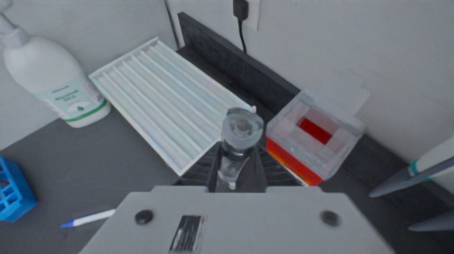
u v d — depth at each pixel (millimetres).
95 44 543
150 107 394
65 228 378
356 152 373
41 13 435
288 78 431
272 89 448
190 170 139
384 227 371
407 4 222
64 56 378
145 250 62
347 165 413
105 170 436
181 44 726
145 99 402
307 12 313
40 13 434
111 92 416
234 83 536
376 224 374
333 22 293
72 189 416
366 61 291
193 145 349
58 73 380
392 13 237
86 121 483
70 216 389
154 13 600
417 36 232
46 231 376
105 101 491
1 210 374
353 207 81
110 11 520
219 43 493
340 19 284
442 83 241
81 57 539
